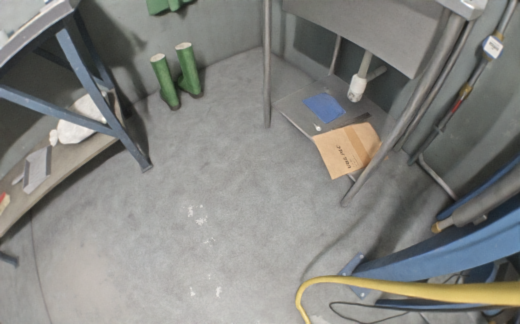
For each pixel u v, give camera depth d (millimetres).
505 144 541
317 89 1108
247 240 845
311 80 1426
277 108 1020
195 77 1192
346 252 810
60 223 809
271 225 882
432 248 337
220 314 670
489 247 204
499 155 584
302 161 1059
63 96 887
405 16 351
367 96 1139
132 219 870
